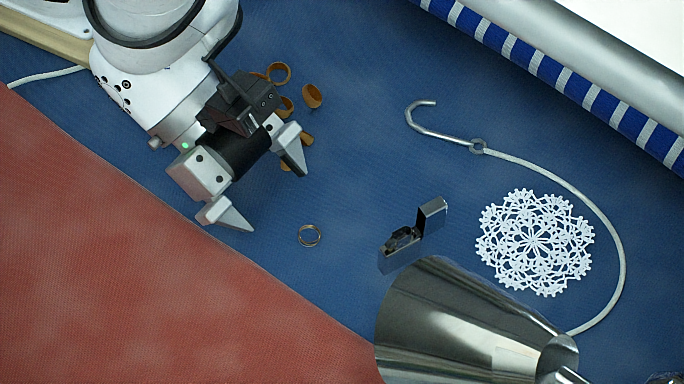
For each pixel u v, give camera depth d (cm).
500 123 124.1
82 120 122.9
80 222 117.3
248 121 101.1
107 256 115.7
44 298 113.5
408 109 123.9
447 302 56.2
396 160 121.7
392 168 121.2
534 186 120.7
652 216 119.5
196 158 110.5
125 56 100.8
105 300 113.6
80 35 125.1
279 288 114.5
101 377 110.0
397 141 122.7
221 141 109.7
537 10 43.0
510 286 115.5
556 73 119.8
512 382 54.0
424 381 56.9
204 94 110.7
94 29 97.0
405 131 123.3
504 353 54.0
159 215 117.9
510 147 122.8
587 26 42.4
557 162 122.1
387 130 123.3
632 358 112.4
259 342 112.0
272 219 118.2
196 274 114.9
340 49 127.9
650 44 34.8
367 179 120.6
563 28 42.7
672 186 121.2
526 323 54.5
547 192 120.4
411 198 119.7
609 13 35.0
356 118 123.9
